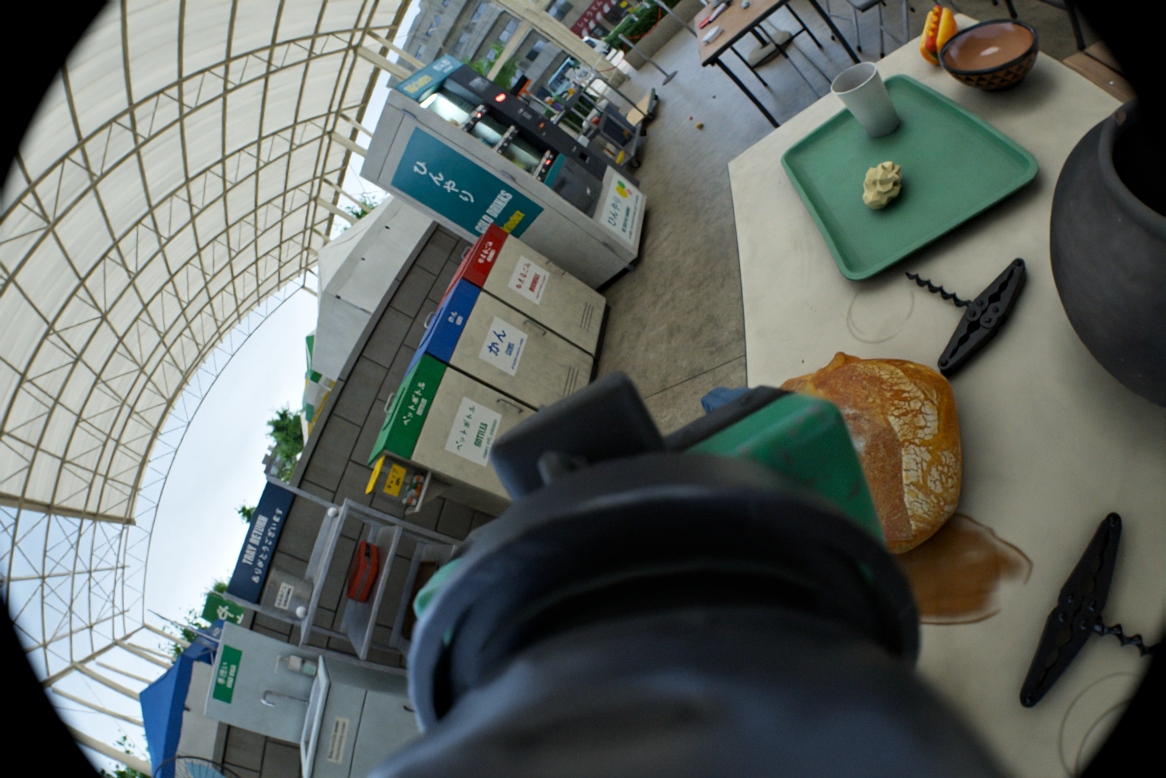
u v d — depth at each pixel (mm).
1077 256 128
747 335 534
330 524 1601
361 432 2110
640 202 2784
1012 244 262
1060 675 117
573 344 2313
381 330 2356
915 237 361
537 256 2337
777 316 502
